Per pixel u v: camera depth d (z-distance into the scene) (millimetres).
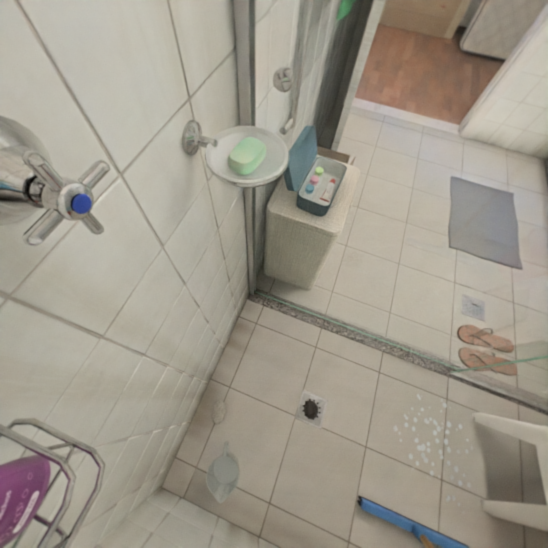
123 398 478
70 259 270
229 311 1068
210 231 592
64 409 340
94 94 234
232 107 488
